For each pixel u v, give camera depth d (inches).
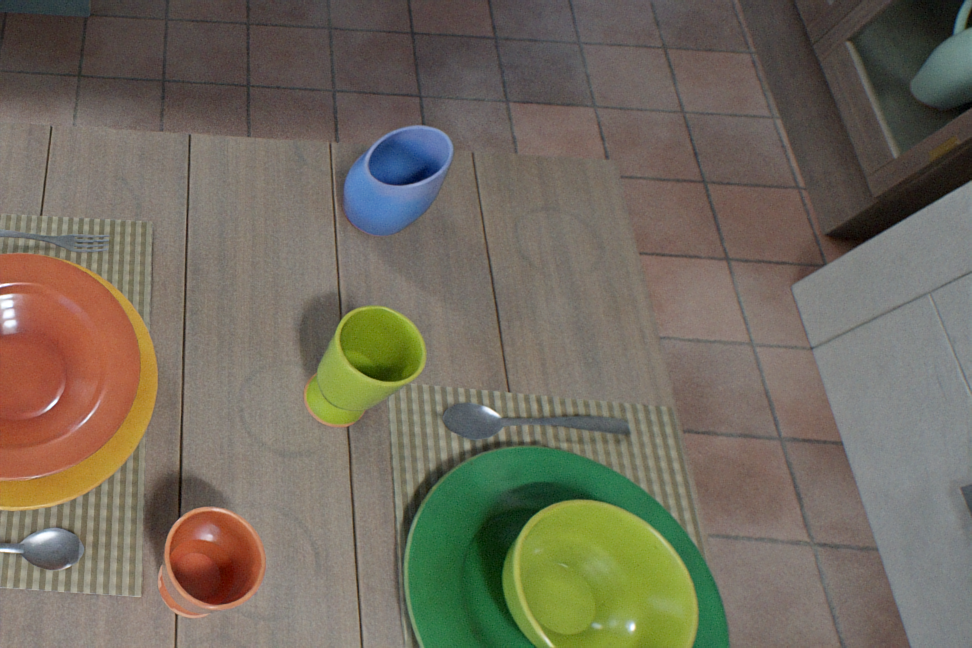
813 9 69.67
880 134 62.73
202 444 29.33
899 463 56.08
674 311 65.06
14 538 27.73
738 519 58.06
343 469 28.93
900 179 60.86
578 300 31.78
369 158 31.06
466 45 77.01
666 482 28.52
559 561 26.52
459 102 74.10
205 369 30.57
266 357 30.77
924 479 54.33
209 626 26.71
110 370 28.18
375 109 73.78
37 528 27.87
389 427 29.45
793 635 54.78
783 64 73.29
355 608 26.94
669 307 65.21
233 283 32.12
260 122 73.18
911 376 55.69
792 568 56.62
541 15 78.61
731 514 58.21
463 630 25.94
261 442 29.36
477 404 29.47
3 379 29.43
